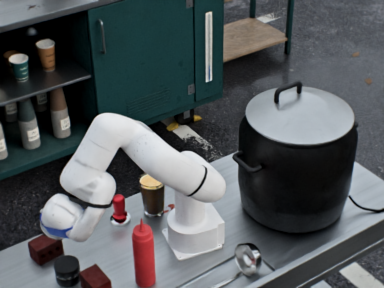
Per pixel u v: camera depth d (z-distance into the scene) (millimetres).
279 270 1661
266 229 1903
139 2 3236
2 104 3108
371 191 2032
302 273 1705
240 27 4705
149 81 3495
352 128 1788
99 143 1499
